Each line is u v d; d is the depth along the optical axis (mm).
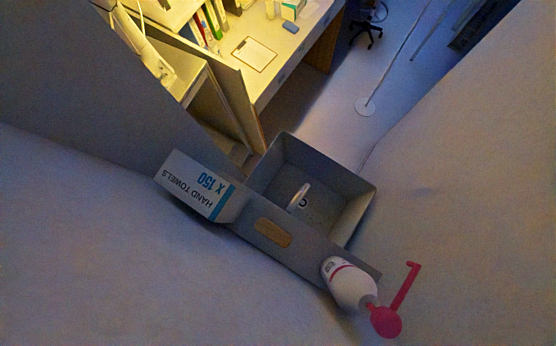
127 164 286
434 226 365
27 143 143
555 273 161
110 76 201
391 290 376
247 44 1000
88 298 65
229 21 1022
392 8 1937
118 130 244
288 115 1807
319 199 1052
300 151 859
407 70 1859
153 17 746
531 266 182
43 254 68
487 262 228
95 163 208
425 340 244
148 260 110
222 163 566
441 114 648
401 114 1810
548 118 252
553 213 188
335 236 898
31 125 166
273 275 247
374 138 1785
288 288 232
